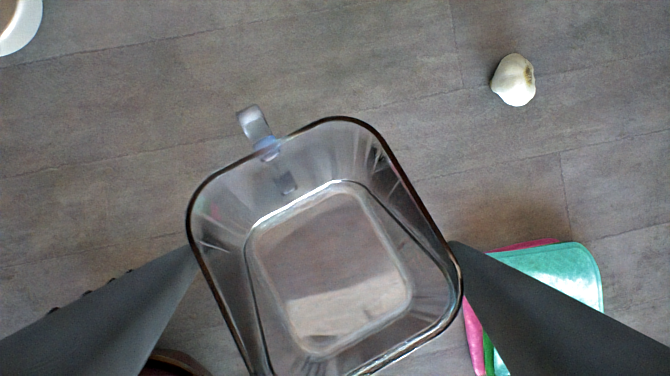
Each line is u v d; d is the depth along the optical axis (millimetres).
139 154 448
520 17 476
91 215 448
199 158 454
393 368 491
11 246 443
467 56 474
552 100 486
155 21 441
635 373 84
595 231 503
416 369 494
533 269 474
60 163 442
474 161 483
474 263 147
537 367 99
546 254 483
